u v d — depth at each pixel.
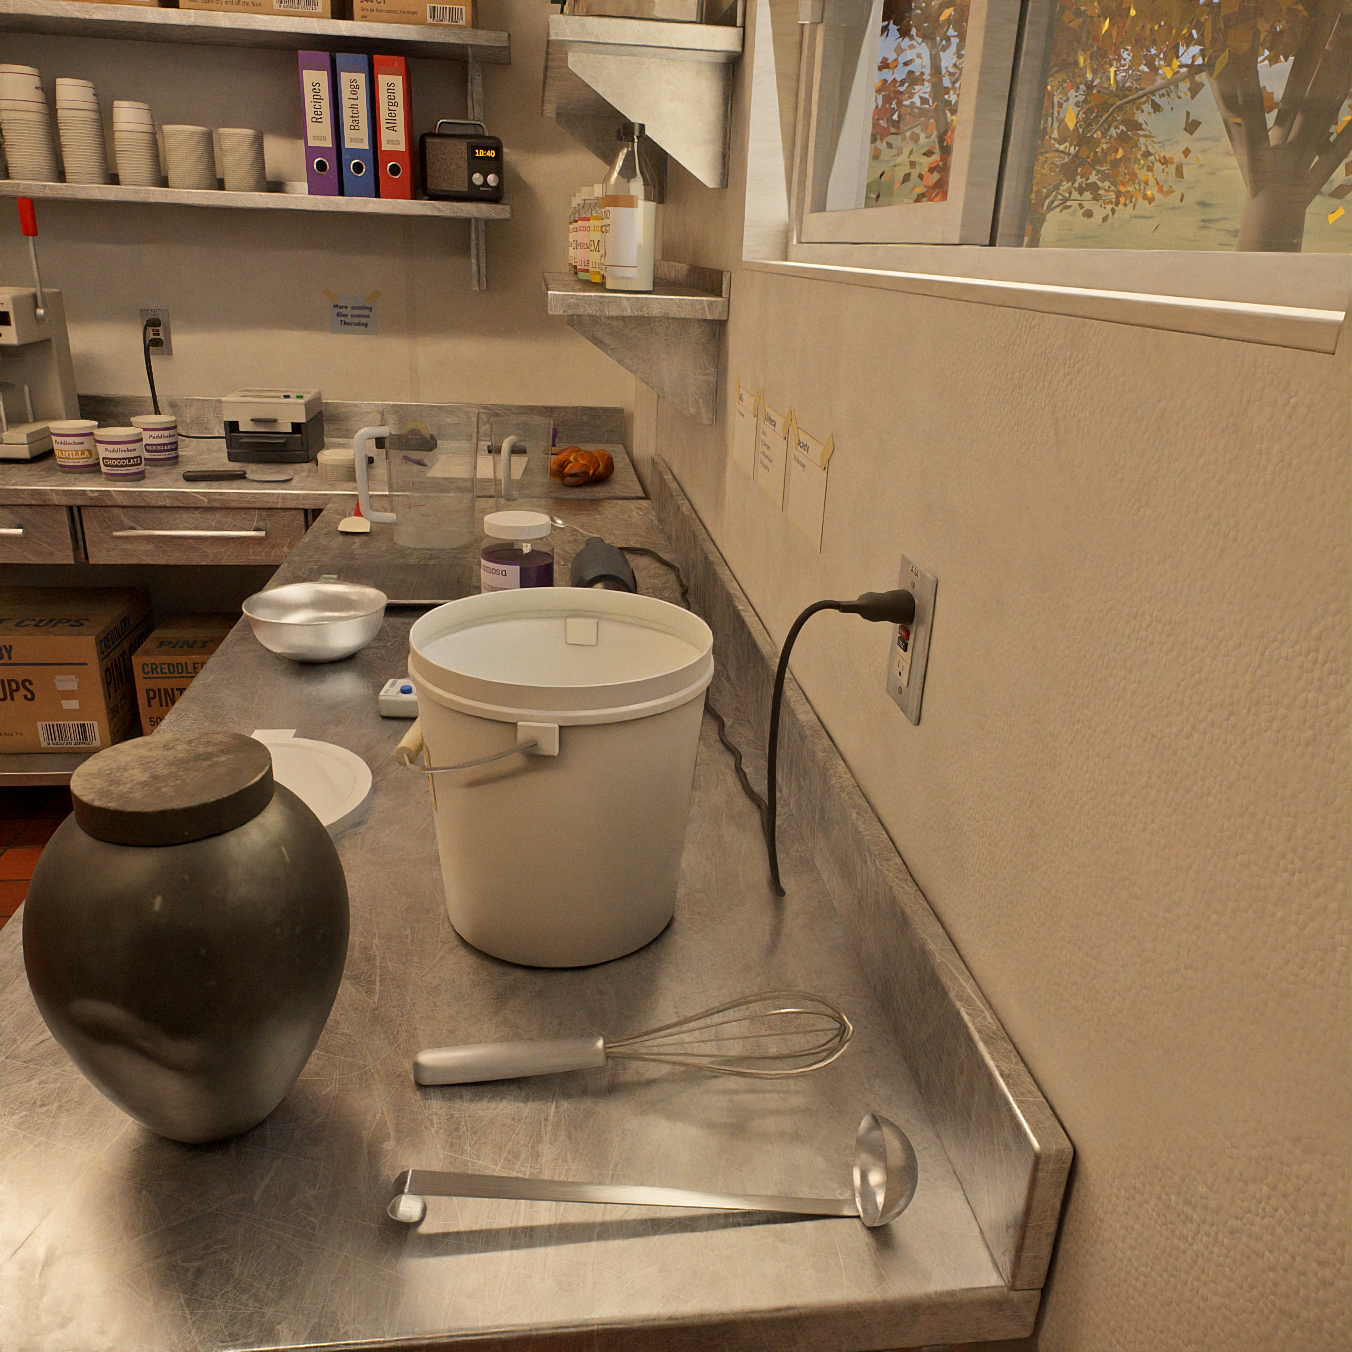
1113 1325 0.547
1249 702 0.440
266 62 2.698
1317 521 0.401
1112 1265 0.548
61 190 2.501
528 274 2.945
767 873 1.005
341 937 0.663
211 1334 0.565
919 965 0.745
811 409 1.129
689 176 1.991
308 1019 0.648
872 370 0.926
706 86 1.566
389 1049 0.768
